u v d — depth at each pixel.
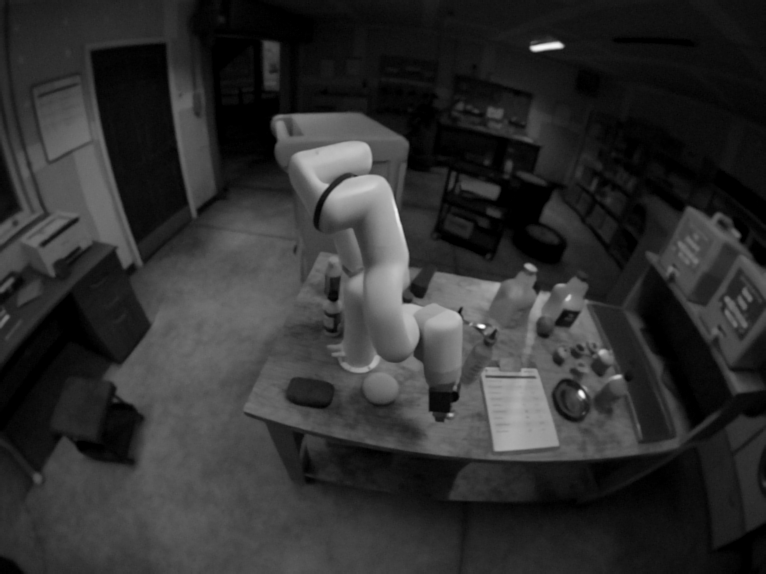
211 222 3.248
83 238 1.437
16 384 1.217
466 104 4.906
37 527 0.669
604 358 0.767
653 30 0.918
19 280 1.149
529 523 1.043
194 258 2.694
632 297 1.010
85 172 1.703
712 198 1.581
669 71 1.422
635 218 3.088
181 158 2.813
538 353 0.888
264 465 1.335
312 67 5.094
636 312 1.047
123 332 1.689
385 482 1.124
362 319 0.696
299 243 2.235
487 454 0.630
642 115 2.697
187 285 2.387
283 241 2.984
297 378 0.763
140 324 1.857
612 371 0.803
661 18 0.700
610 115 3.256
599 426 0.646
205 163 3.269
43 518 0.733
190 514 1.062
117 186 2.075
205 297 2.290
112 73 1.619
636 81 2.573
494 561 0.913
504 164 4.880
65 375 1.519
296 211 2.336
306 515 1.147
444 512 1.158
